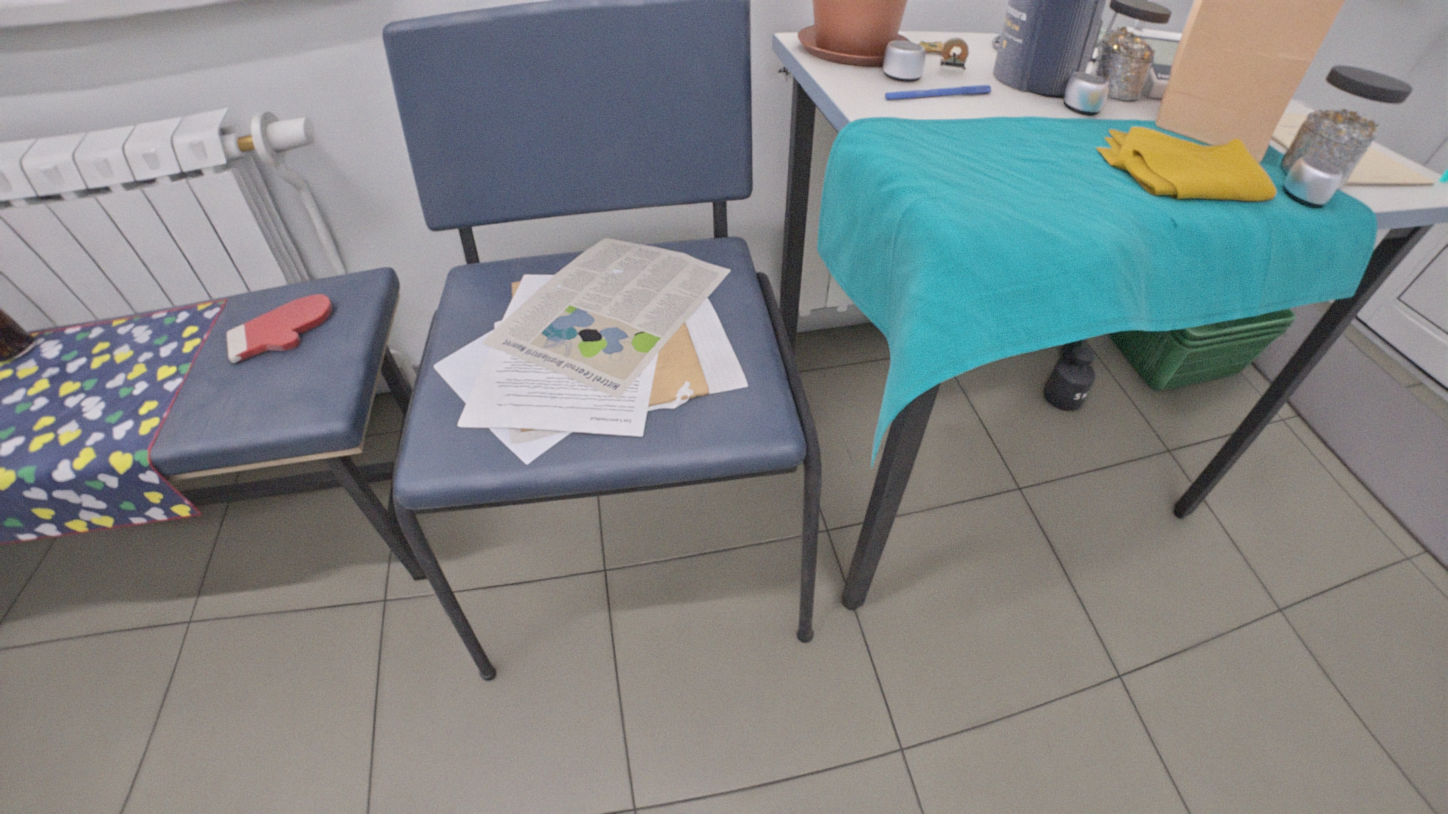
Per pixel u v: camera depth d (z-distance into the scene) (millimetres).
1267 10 549
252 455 730
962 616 1036
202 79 834
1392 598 1015
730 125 838
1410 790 794
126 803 766
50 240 834
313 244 1087
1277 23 550
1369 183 626
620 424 705
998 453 1279
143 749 817
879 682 960
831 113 690
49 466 674
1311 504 1173
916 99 695
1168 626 1004
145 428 722
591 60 759
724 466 691
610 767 863
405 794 812
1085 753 865
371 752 850
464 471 660
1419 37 1247
